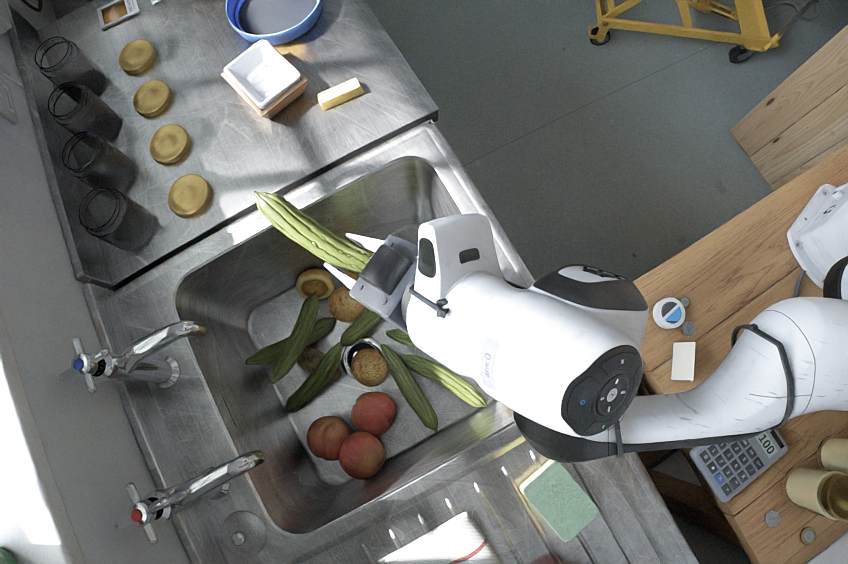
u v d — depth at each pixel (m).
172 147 0.704
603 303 0.333
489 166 1.634
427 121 0.717
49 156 0.642
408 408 0.875
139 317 0.652
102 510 0.436
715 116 1.678
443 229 0.356
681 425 0.391
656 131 1.663
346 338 0.856
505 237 0.670
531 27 1.771
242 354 0.820
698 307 0.708
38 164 0.629
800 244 0.722
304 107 0.727
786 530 0.628
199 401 0.625
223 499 0.595
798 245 0.725
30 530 0.346
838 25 1.784
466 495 0.601
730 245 0.731
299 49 0.754
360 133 0.715
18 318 0.456
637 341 0.330
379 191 0.763
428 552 0.575
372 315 0.875
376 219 0.854
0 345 0.388
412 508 0.598
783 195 0.750
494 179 1.622
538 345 0.290
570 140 1.655
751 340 0.399
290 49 0.754
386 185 0.757
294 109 0.727
